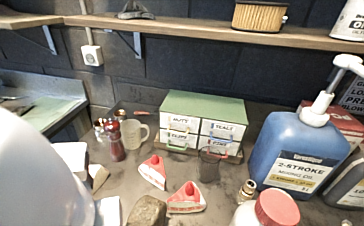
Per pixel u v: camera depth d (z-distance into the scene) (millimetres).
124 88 861
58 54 857
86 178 178
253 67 701
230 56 696
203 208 452
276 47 649
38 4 740
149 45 739
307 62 651
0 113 80
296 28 565
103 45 782
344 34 403
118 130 510
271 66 685
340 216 466
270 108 759
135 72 824
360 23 380
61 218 111
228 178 546
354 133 535
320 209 479
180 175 545
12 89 1000
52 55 867
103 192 486
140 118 784
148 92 845
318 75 668
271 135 433
